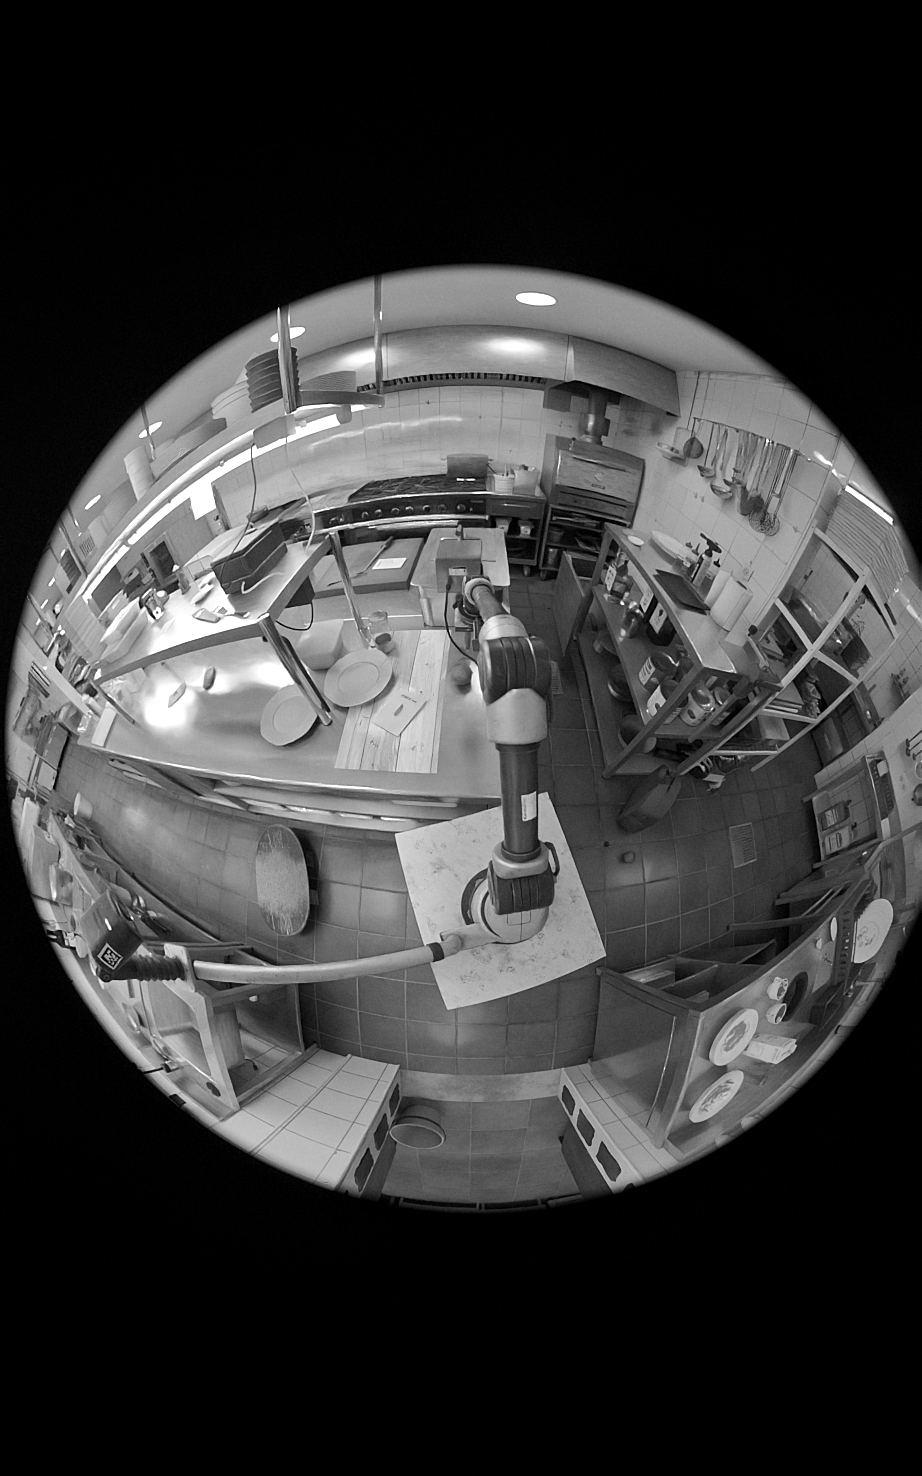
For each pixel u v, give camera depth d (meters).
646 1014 0.588
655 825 1.526
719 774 1.687
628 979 0.847
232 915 1.140
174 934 0.810
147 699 0.905
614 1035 0.700
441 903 0.586
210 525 2.110
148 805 1.370
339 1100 0.397
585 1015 1.000
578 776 1.677
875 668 0.896
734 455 0.573
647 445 1.291
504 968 0.514
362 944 1.189
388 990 1.073
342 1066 0.677
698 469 0.847
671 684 1.144
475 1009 1.044
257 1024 0.681
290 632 0.914
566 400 1.298
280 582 0.562
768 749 1.392
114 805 1.270
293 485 2.097
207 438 0.184
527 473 1.841
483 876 0.578
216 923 1.083
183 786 1.220
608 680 1.780
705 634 0.860
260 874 1.203
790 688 0.968
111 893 0.079
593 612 2.336
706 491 0.954
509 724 0.267
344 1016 0.954
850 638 0.487
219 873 1.255
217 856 1.307
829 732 1.593
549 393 1.254
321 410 0.316
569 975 1.133
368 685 0.899
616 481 1.612
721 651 0.822
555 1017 1.008
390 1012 1.005
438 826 0.672
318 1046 0.805
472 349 0.632
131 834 1.199
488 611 0.329
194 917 1.056
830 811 1.176
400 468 2.204
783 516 0.500
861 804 0.905
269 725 0.814
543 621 2.332
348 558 1.292
